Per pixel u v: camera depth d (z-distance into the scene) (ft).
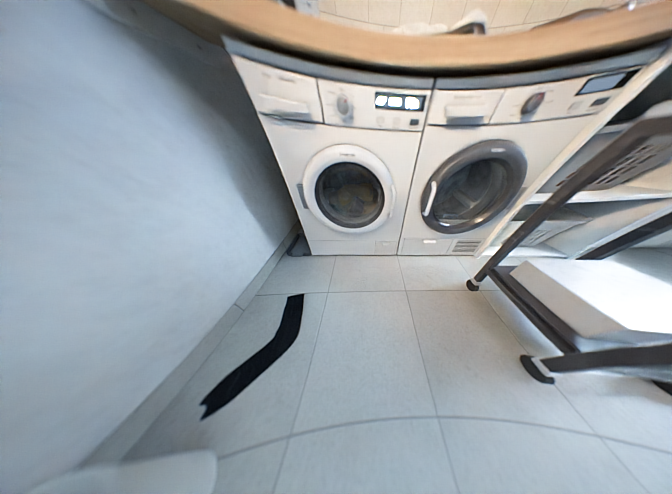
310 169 2.020
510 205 2.635
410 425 1.625
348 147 1.903
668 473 1.747
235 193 2.241
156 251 1.537
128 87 1.535
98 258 1.323
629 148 1.417
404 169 2.213
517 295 2.098
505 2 2.748
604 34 1.616
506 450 1.617
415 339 2.172
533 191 2.532
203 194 1.868
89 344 1.338
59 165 1.249
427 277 3.067
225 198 2.100
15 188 1.158
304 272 2.997
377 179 2.186
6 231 1.137
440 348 2.113
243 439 1.571
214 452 1.546
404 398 1.743
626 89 1.965
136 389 1.558
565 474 1.607
